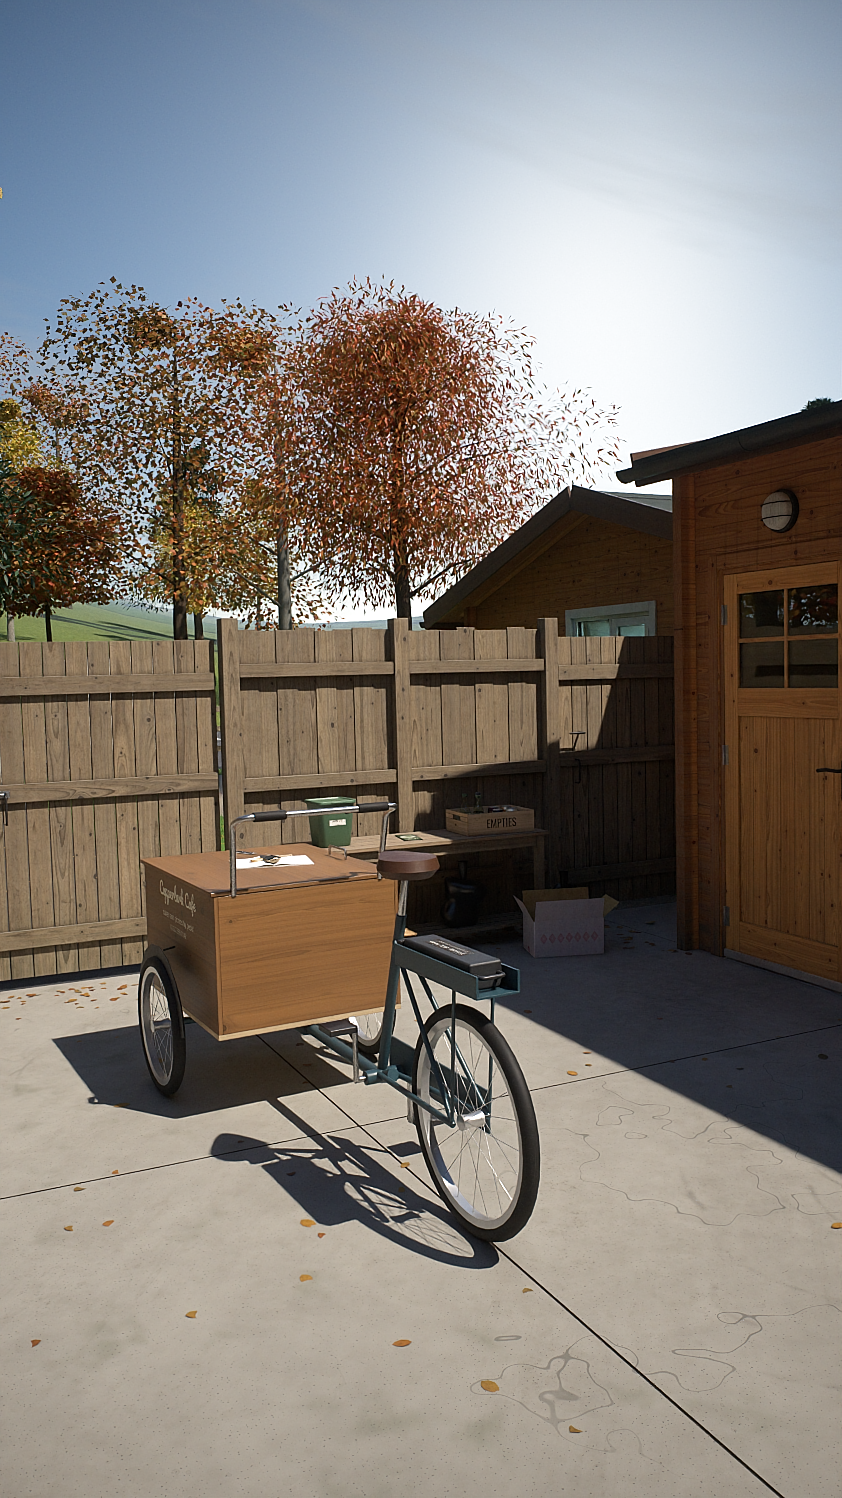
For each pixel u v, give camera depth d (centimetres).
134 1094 416.6
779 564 544.0
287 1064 445.6
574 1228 308.1
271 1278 285.9
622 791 716.9
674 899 746.6
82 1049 469.2
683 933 609.7
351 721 633.3
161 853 592.6
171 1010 396.9
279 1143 369.7
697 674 602.8
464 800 666.4
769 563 550.0
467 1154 357.8
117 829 582.2
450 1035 320.0
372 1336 259.5
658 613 774.7
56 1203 329.8
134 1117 394.4
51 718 565.6
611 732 711.2
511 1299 273.6
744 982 545.4
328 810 380.8
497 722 673.5
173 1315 269.8
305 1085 422.1
